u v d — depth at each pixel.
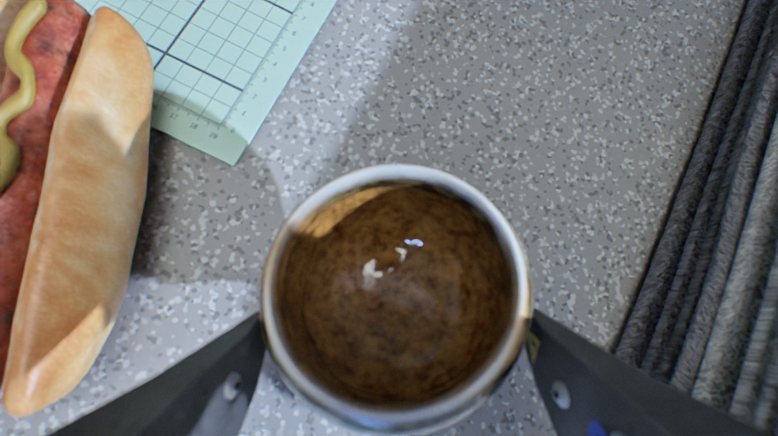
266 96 0.204
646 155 0.233
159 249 0.184
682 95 0.247
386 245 0.147
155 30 0.203
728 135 0.219
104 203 0.148
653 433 0.071
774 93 0.200
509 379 0.194
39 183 0.145
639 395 0.078
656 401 0.076
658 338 0.185
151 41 0.201
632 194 0.226
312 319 0.131
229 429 0.100
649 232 0.223
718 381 0.151
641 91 0.243
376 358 0.132
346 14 0.225
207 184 0.193
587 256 0.214
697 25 0.261
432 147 0.215
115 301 0.153
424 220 0.141
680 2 0.263
